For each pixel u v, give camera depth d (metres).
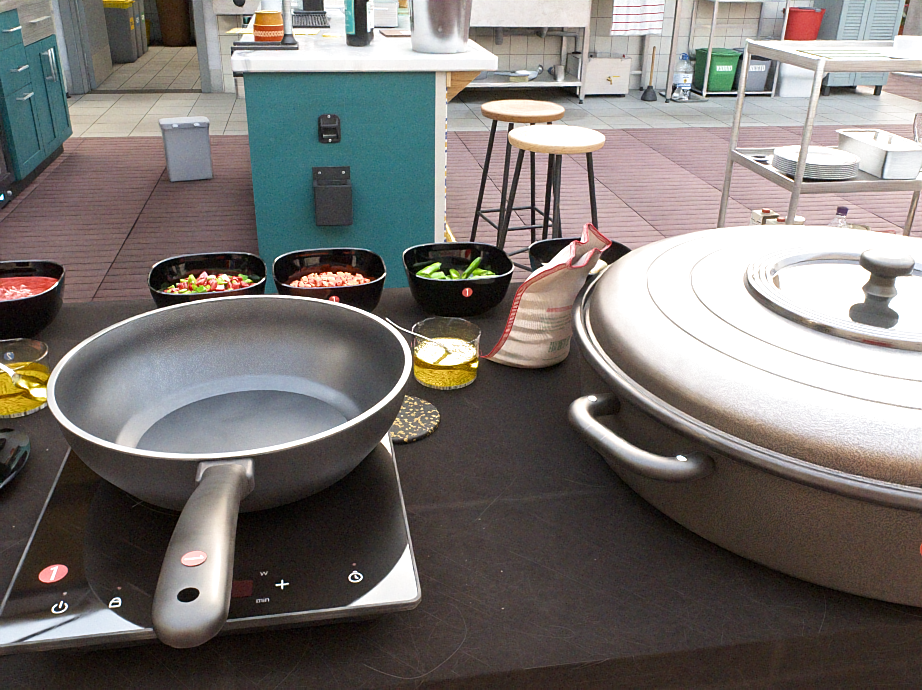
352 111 2.469
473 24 6.505
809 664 0.691
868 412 0.657
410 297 1.274
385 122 2.499
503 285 1.180
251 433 0.796
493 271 1.278
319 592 0.615
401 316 1.210
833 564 0.676
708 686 0.682
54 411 0.667
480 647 0.654
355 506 0.708
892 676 0.714
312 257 1.249
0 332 1.081
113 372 0.805
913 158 2.786
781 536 0.687
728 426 0.690
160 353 0.848
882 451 0.633
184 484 0.628
